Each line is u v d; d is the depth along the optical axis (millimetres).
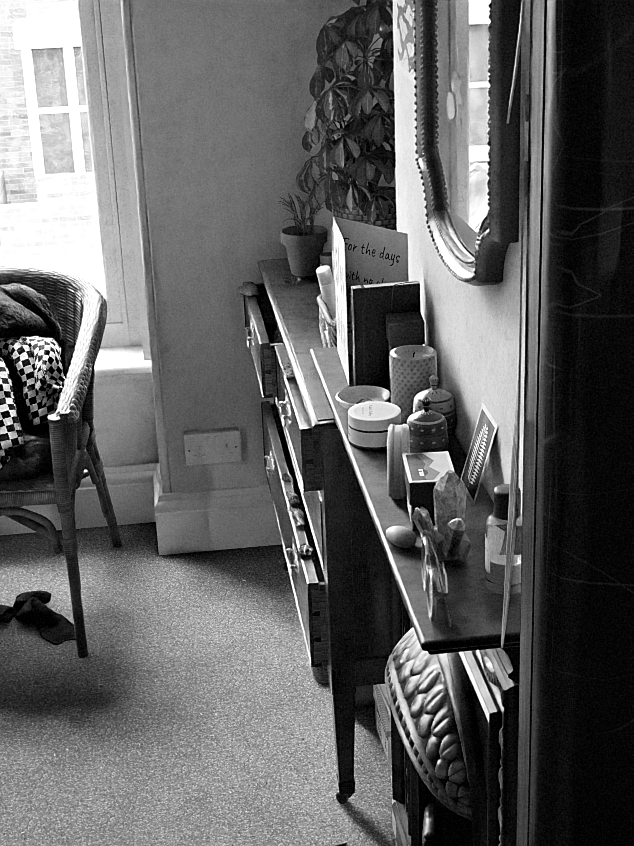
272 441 3265
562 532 140
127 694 3184
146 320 3816
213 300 3600
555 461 139
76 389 3189
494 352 1658
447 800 1835
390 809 2765
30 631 3463
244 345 3654
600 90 124
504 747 1570
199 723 3067
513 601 1487
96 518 3983
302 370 2684
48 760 2961
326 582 2592
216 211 3519
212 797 2823
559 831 153
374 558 2578
